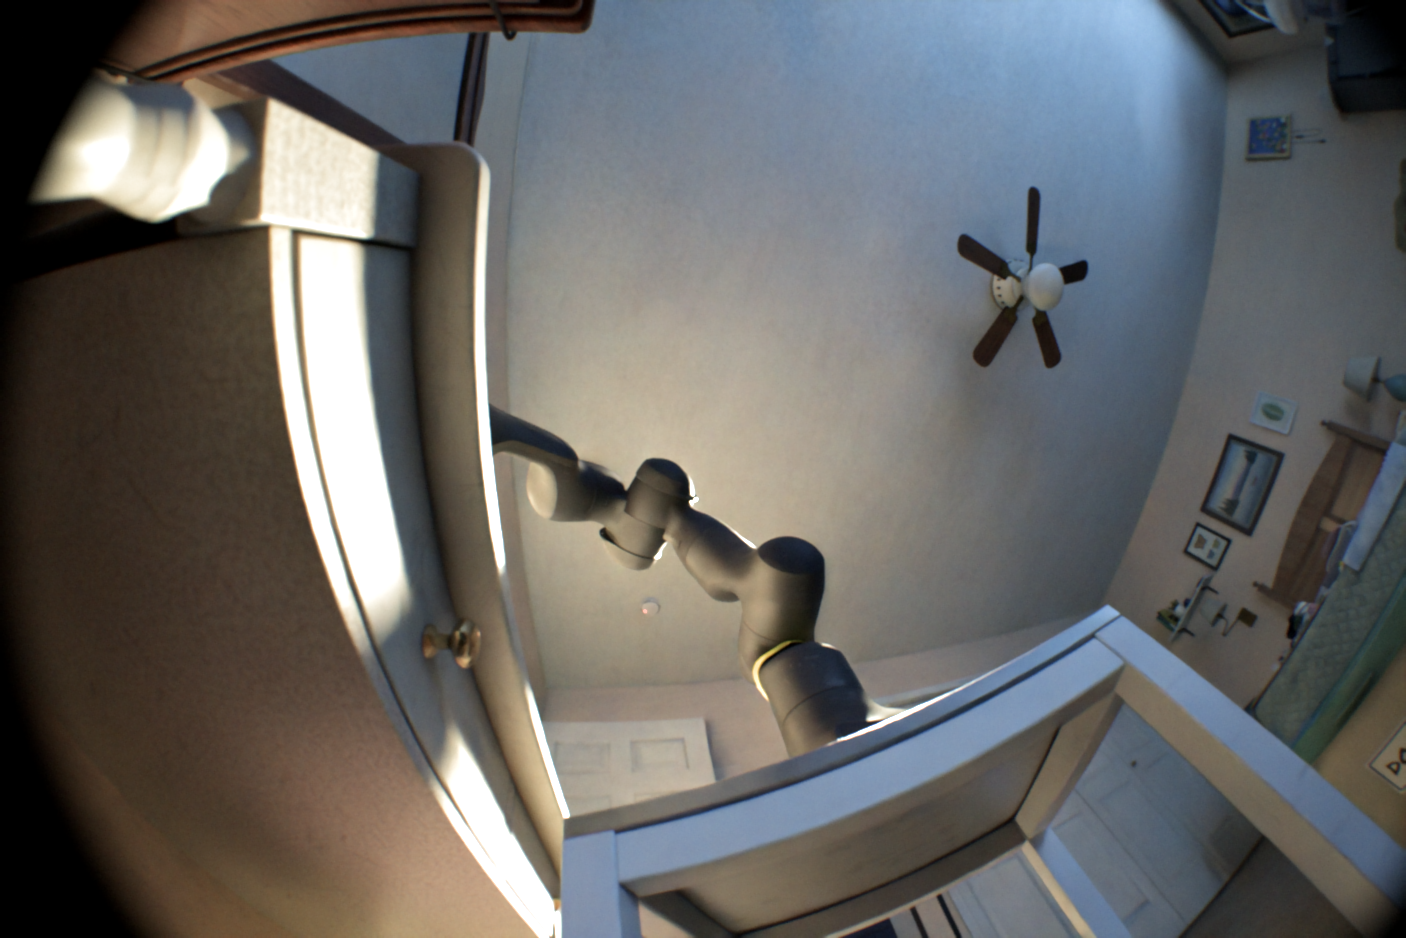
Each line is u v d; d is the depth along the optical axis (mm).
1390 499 747
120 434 87
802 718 426
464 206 193
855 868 341
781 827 211
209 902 181
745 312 1898
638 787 1761
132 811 142
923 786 218
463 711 269
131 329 78
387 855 216
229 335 97
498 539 283
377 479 181
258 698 147
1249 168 2015
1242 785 149
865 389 2187
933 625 3043
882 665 2967
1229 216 2294
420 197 184
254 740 154
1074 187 2024
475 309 220
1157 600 3149
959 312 2154
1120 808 1816
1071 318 2357
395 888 236
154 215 52
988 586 3053
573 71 1321
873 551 2603
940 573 2843
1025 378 2427
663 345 1865
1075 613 3653
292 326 112
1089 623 282
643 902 209
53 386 64
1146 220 2231
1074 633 279
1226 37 1606
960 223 1966
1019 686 257
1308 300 1826
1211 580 2669
